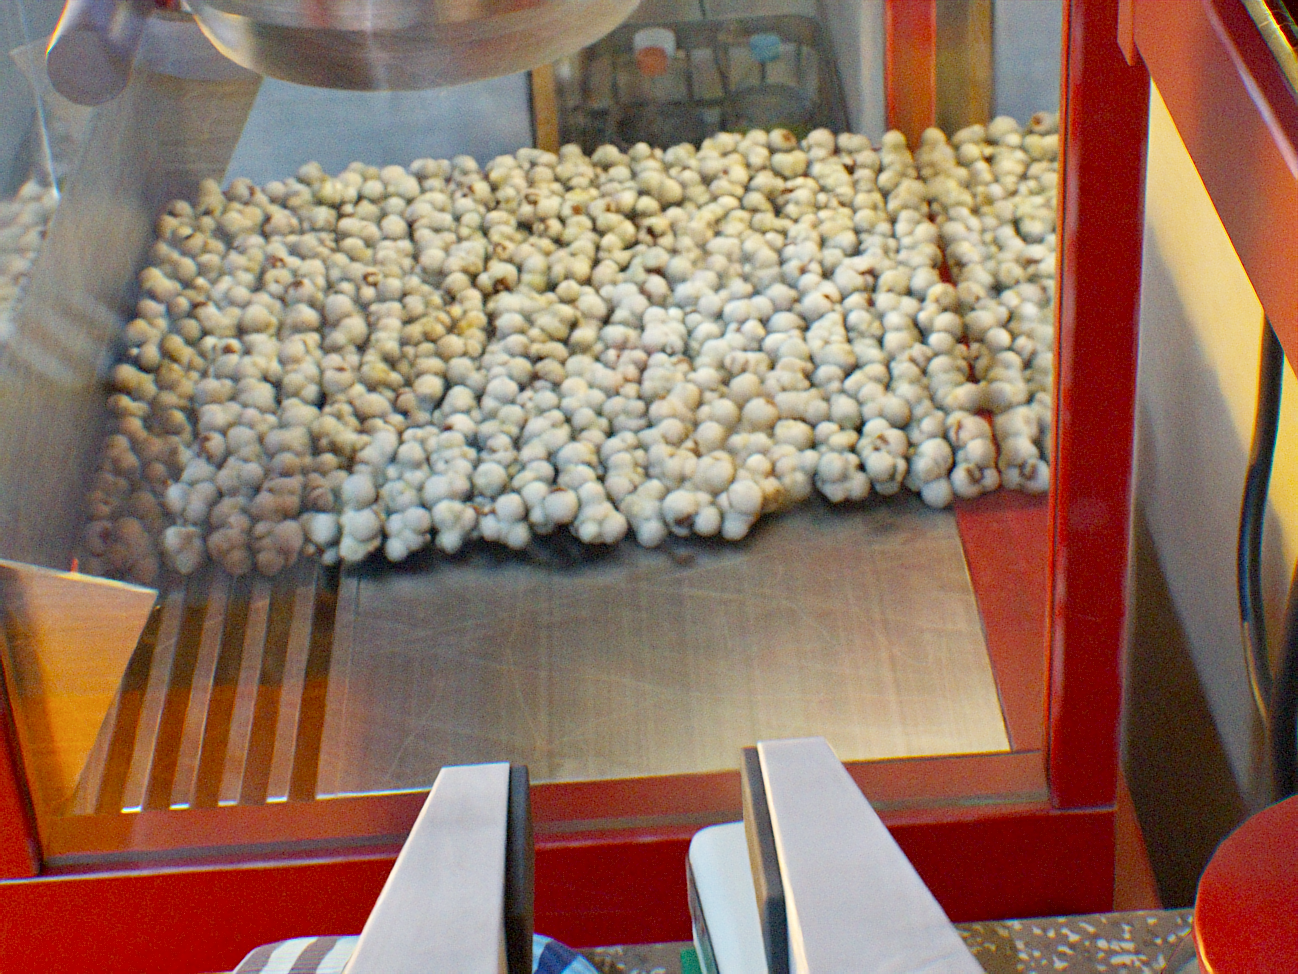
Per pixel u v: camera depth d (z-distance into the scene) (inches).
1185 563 44.10
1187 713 44.75
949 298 41.16
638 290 41.99
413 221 44.39
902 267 42.40
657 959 27.90
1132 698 49.97
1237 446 39.61
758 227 43.80
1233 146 17.77
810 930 8.62
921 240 42.79
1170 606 45.64
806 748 10.21
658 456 37.63
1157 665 47.21
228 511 37.17
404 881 9.24
